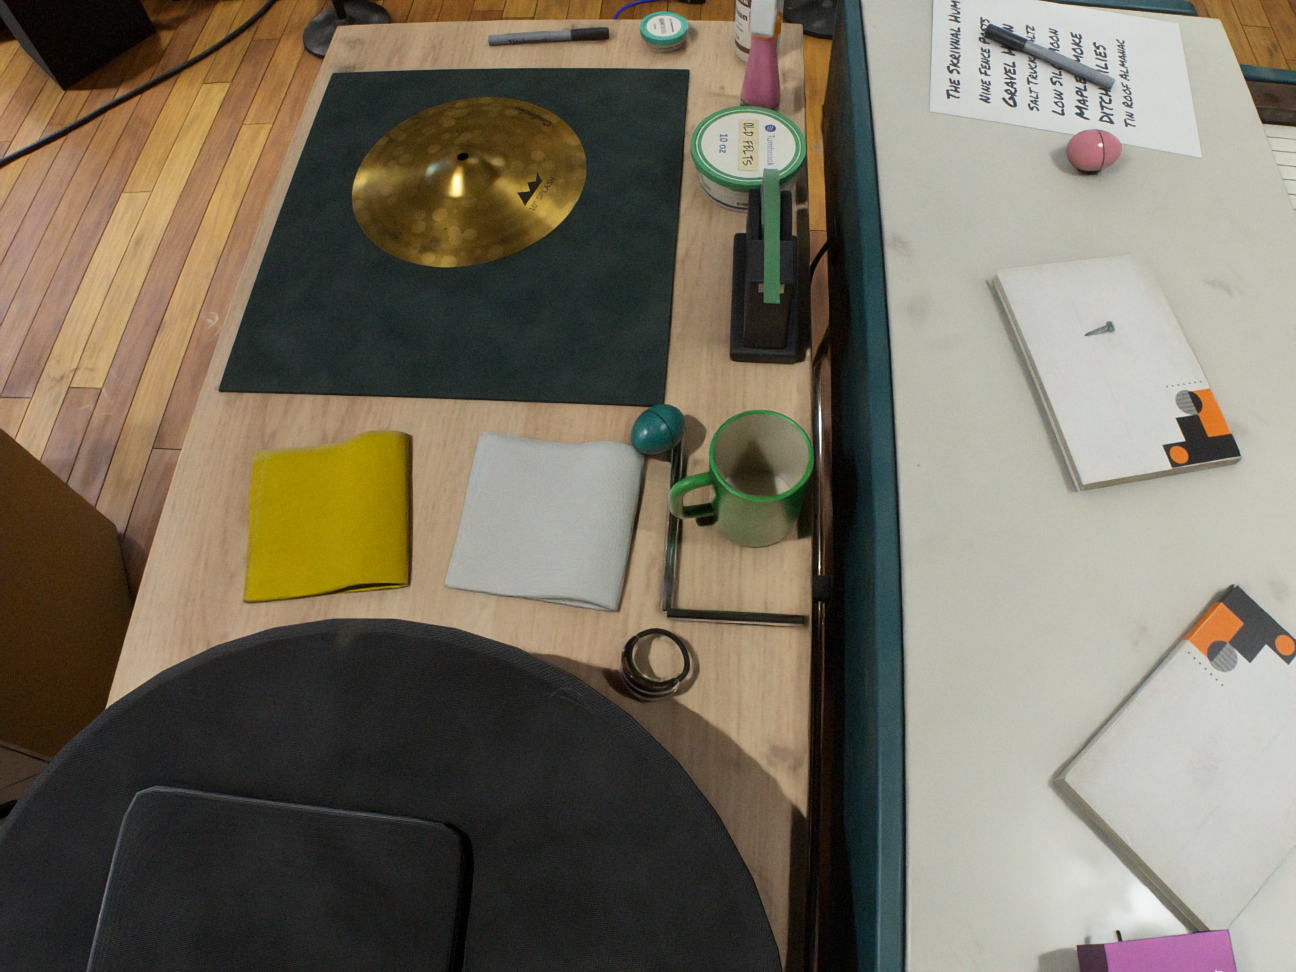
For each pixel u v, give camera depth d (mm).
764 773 720
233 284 1977
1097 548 695
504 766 606
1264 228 829
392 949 541
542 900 567
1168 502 709
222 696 636
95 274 2022
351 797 601
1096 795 601
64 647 1324
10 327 1971
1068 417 730
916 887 597
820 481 1530
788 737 731
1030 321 773
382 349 911
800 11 2245
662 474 839
